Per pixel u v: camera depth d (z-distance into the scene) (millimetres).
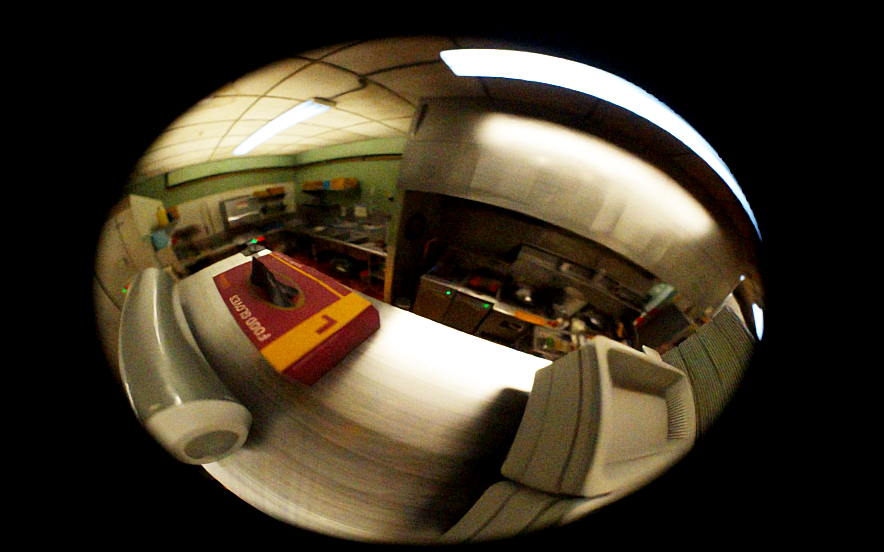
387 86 318
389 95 445
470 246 2417
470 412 139
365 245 2773
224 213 1671
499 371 189
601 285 1819
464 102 476
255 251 337
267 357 96
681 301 1301
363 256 2538
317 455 69
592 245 1634
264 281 140
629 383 89
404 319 245
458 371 184
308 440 81
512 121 510
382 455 85
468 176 914
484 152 752
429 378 172
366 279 2934
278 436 72
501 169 798
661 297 2861
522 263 2197
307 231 2777
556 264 1983
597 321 1763
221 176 1221
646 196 443
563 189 723
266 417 85
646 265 697
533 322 1600
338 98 398
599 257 1672
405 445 99
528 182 791
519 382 176
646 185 393
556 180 703
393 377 166
